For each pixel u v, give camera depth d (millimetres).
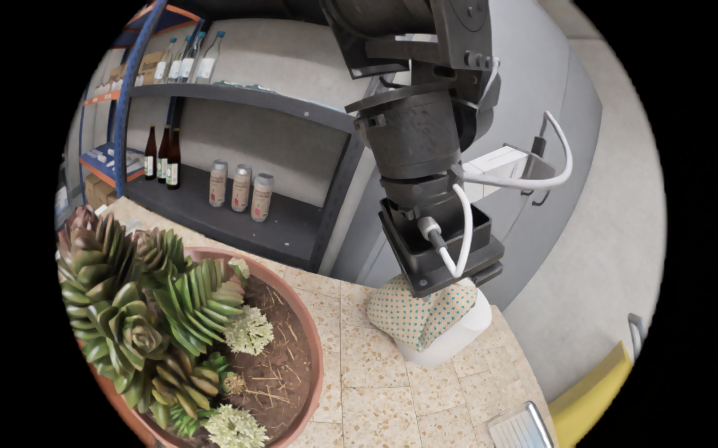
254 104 371
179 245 78
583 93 280
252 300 109
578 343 347
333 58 630
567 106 334
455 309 168
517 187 84
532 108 364
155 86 256
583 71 219
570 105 328
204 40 447
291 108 388
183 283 51
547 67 278
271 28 510
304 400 69
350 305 267
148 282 53
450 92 101
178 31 332
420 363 206
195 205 554
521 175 117
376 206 647
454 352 192
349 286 299
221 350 72
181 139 696
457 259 117
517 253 630
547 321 578
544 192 503
